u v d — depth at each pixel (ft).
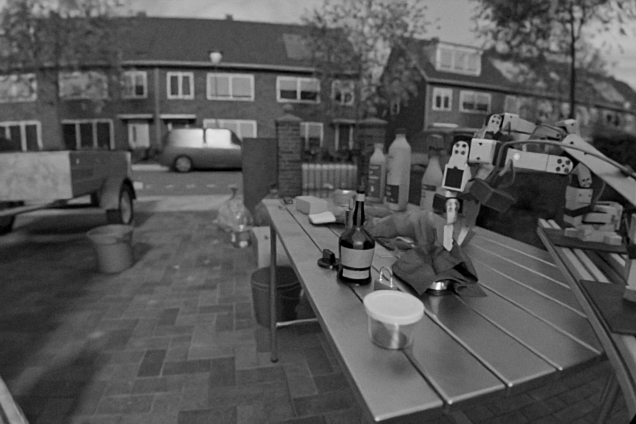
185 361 4.638
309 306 6.404
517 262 2.153
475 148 1.488
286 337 5.357
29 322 5.272
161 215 14.204
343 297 1.643
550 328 1.324
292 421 3.631
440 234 1.692
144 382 4.131
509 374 1.051
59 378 4.006
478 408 3.766
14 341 4.657
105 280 7.295
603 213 2.079
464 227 1.676
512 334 1.299
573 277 1.735
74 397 3.713
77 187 8.643
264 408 3.834
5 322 5.151
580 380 4.068
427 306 1.556
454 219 1.607
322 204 3.565
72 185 8.342
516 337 1.276
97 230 8.055
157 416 3.581
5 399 2.313
